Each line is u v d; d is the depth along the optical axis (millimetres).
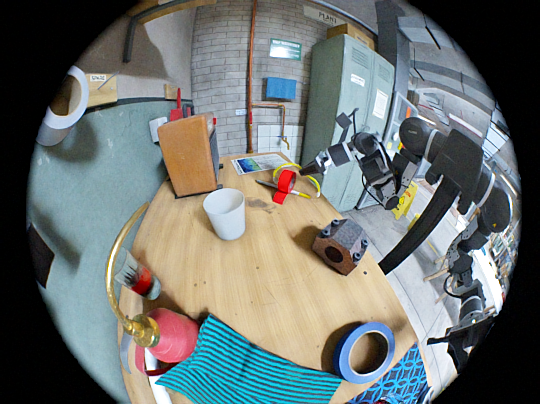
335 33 471
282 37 633
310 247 294
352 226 248
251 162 610
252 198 414
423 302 709
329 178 1280
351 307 191
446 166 144
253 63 796
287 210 381
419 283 889
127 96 169
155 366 63
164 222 322
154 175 418
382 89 726
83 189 96
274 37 625
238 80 882
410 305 744
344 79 665
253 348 136
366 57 513
